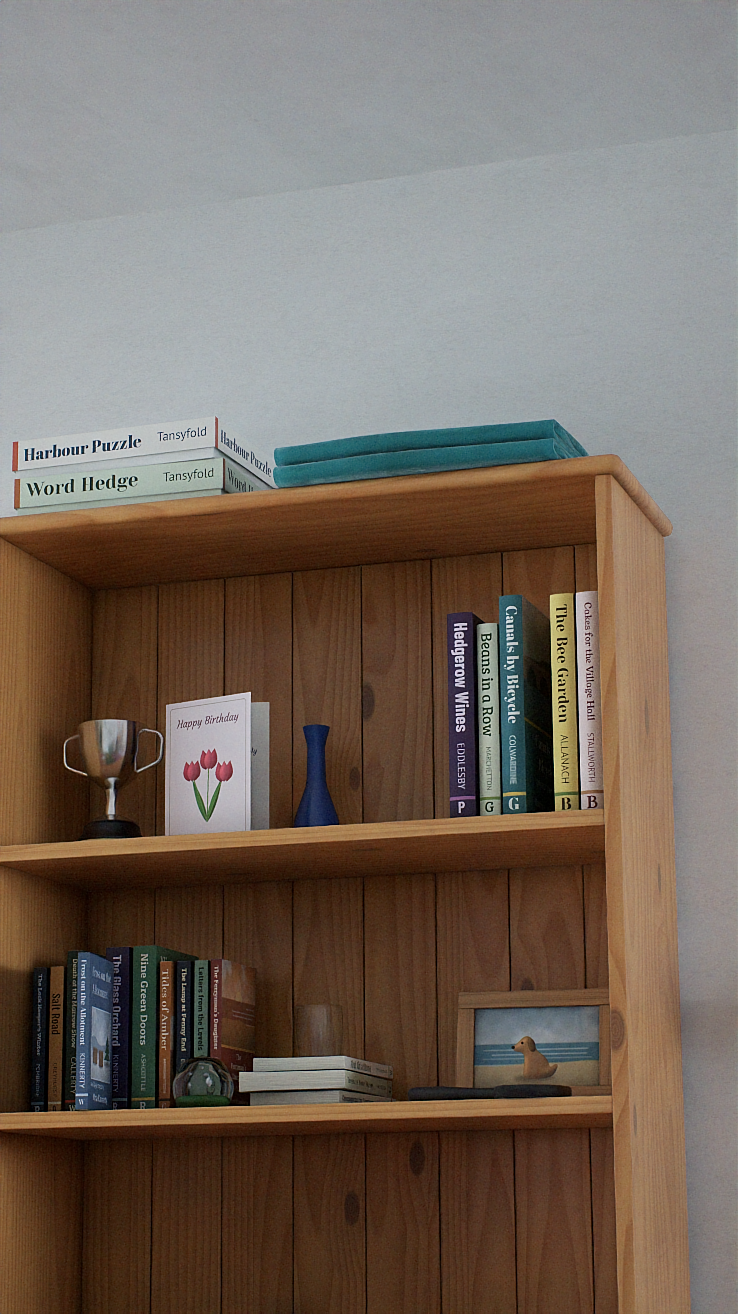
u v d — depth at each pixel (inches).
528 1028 119.39
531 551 128.22
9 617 125.72
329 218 136.98
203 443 123.04
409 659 129.03
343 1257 123.72
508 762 115.97
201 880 128.09
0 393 140.99
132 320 139.39
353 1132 123.94
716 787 124.14
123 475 124.21
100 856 120.47
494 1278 121.27
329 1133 124.66
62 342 140.45
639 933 114.41
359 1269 123.36
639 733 117.64
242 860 121.98
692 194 130.87
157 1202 127.20
